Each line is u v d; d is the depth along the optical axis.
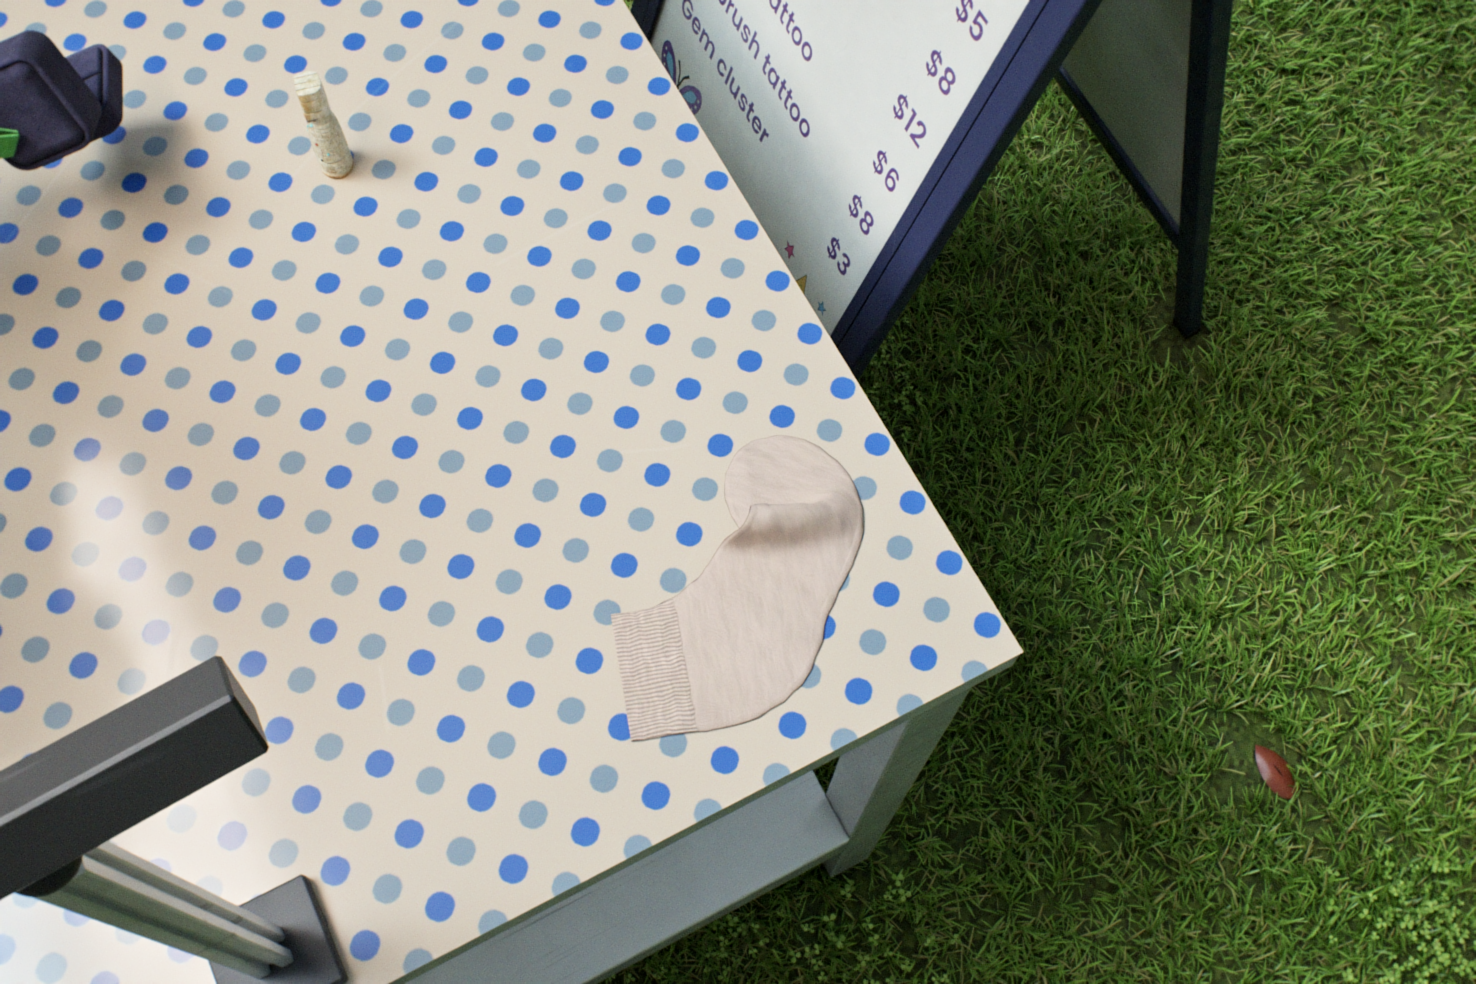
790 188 1.401
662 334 0.932
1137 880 1.517
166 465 0.891
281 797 0.812
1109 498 1.689
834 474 0.892
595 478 0.891
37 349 0.922
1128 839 1.534
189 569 0.865
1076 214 1.818
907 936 1.492
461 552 0.871
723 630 0.851
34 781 0.465
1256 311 1.785
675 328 0.934
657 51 1.548
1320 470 1.695
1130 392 1.744
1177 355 1.765
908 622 0.857
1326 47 1.944
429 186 0.974
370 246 0.955
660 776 0.819
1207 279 1.808
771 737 0.829
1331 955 1.489
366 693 0.836
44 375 0.915
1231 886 1.513
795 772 0.827
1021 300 1.790
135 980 0.773
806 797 1.313
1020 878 1.502
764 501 0.884
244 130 0.991
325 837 0.804
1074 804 1.546
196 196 0.969
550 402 0.912
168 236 0.956
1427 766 1.557
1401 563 1.638
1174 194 1.501
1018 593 1.624
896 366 1.718
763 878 1.284
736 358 0.926
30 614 0.853
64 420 0.903
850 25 1.259
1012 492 1.672
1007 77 1.102
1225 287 1.778
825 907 1.486
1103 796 1.551
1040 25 1.060
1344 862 1.527
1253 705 1.593
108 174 0.975
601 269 0.950
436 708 0.833
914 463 1.703
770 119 1.400
